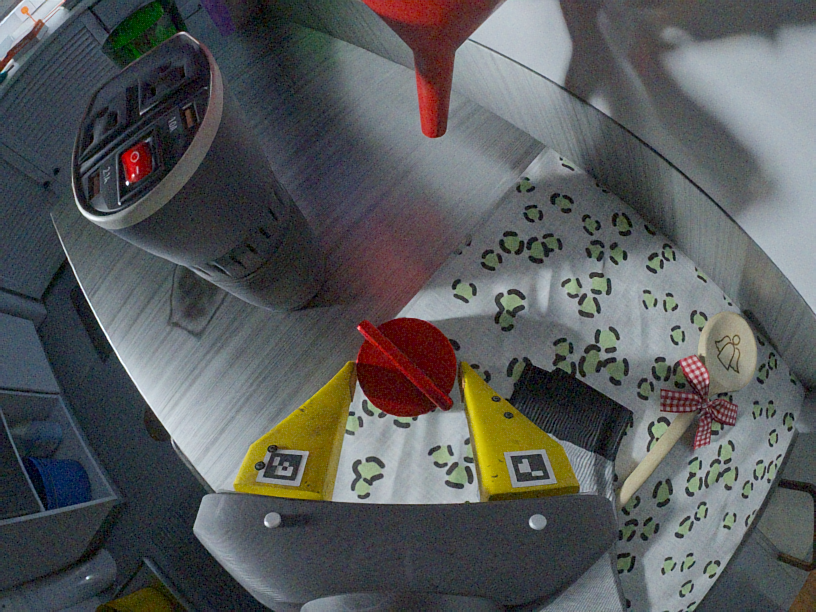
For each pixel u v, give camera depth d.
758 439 0.187
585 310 0.223
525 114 0.244
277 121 0.281
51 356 1.269
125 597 0.845
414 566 0.087
